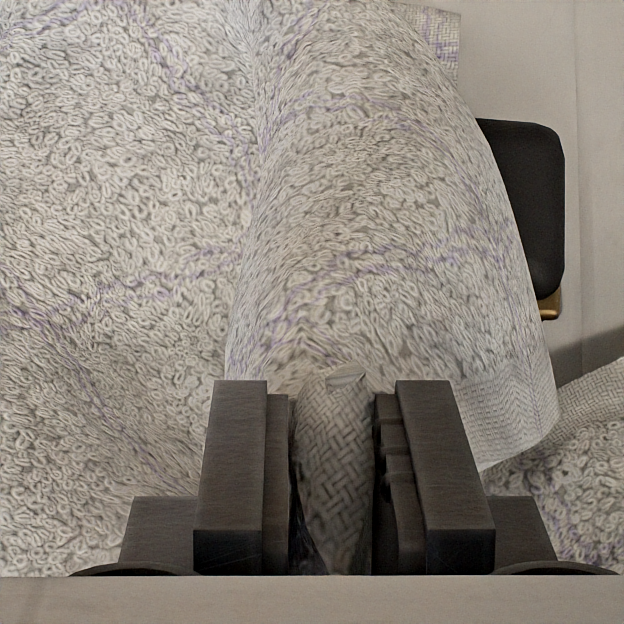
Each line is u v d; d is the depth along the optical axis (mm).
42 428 228
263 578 83
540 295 284
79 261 253
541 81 323
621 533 257
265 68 243
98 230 256
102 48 265
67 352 245
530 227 282
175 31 267
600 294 307
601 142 318
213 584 82
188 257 261
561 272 284
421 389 153
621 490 262
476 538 120
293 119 226
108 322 254
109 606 79
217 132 264
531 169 286
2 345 235
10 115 262
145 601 80
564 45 326
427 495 127
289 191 209
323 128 219
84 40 265
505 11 329
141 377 255
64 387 239
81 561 210
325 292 180
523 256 233
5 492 216
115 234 256
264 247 206
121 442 238
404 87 224
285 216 206
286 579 82
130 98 262
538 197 285
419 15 283
